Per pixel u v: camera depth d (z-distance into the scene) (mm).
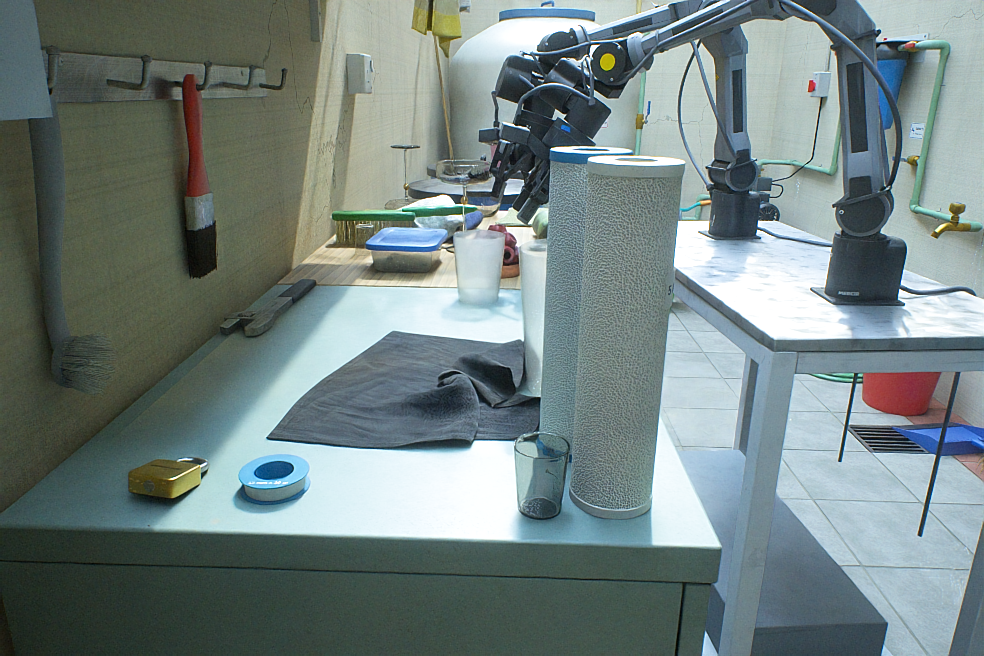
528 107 1263
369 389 726
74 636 528
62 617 523
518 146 1266
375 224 1409
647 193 443
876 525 1922
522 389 736
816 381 2876
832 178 3625
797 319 900
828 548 1822
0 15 289
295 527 501
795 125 4106
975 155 2527
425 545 493
